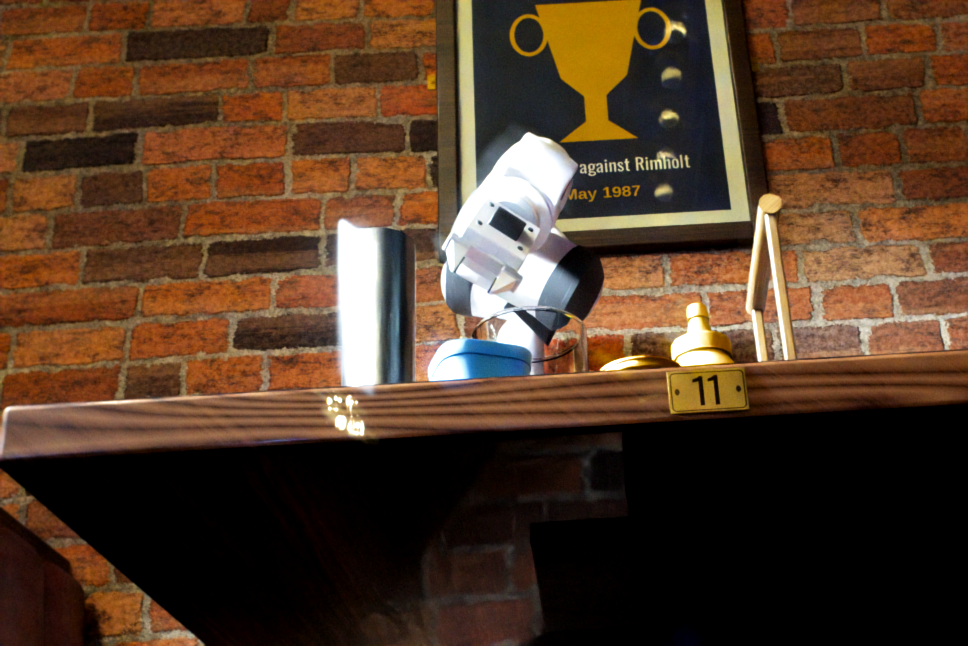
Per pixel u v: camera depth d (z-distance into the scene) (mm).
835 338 2010
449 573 831
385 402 642
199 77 2241
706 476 701
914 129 2176
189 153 2173
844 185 2130
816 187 2129
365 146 2175
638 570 824
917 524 798
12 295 2060
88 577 1860
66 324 2036
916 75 2224
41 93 2230
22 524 1714
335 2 2309
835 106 2199
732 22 2245
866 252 2075
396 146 2174
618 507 738
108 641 1820
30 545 1662
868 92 2210
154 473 651
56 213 2125
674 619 816
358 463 655
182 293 2058
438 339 2017
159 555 765
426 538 766
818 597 908
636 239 2060
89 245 2098
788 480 715
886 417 643
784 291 859
